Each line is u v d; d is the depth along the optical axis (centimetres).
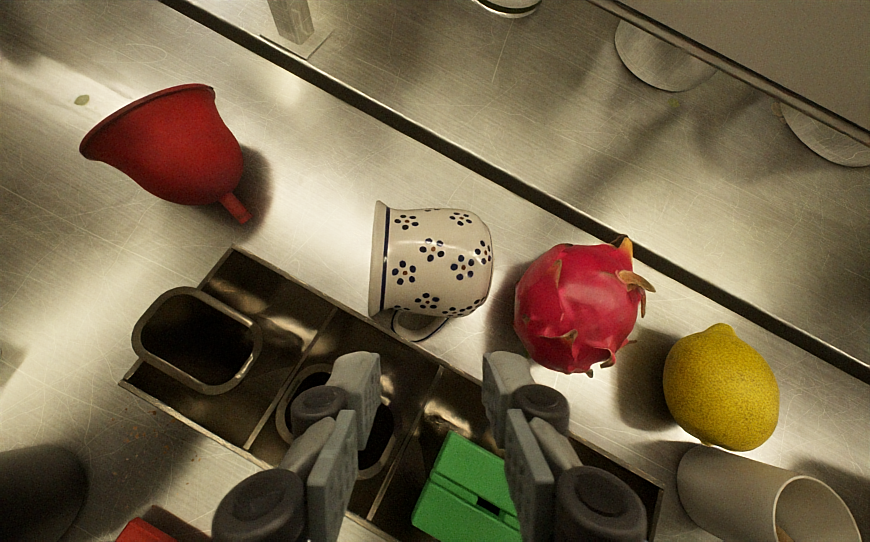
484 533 14.8
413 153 33.4
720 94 42.5
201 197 25.1
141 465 22.7
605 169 36.2
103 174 28.4
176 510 22.2
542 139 36.2
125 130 20.9
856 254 37.5
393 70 36.3
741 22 17.1
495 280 30.4
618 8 19.1
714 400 23.6
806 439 29.9
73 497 20.8
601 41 42.5
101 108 30.2
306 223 29.6
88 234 26.7
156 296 26.0
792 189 39.2
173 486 22.6
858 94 17.3
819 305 34.6
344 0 38.4
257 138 31.5
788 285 34.8
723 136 40.3
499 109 36.7
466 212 24.1
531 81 38.6
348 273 28.7
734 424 22.9
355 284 28.5
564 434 7.4
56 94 30.0
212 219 28.5
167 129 22.0
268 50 35.9
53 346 24.1
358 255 29.3
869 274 36.8
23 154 28.0
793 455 29.3
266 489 5.2
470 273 21.6
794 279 35.2
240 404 24.3
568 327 21.9
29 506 18.1
